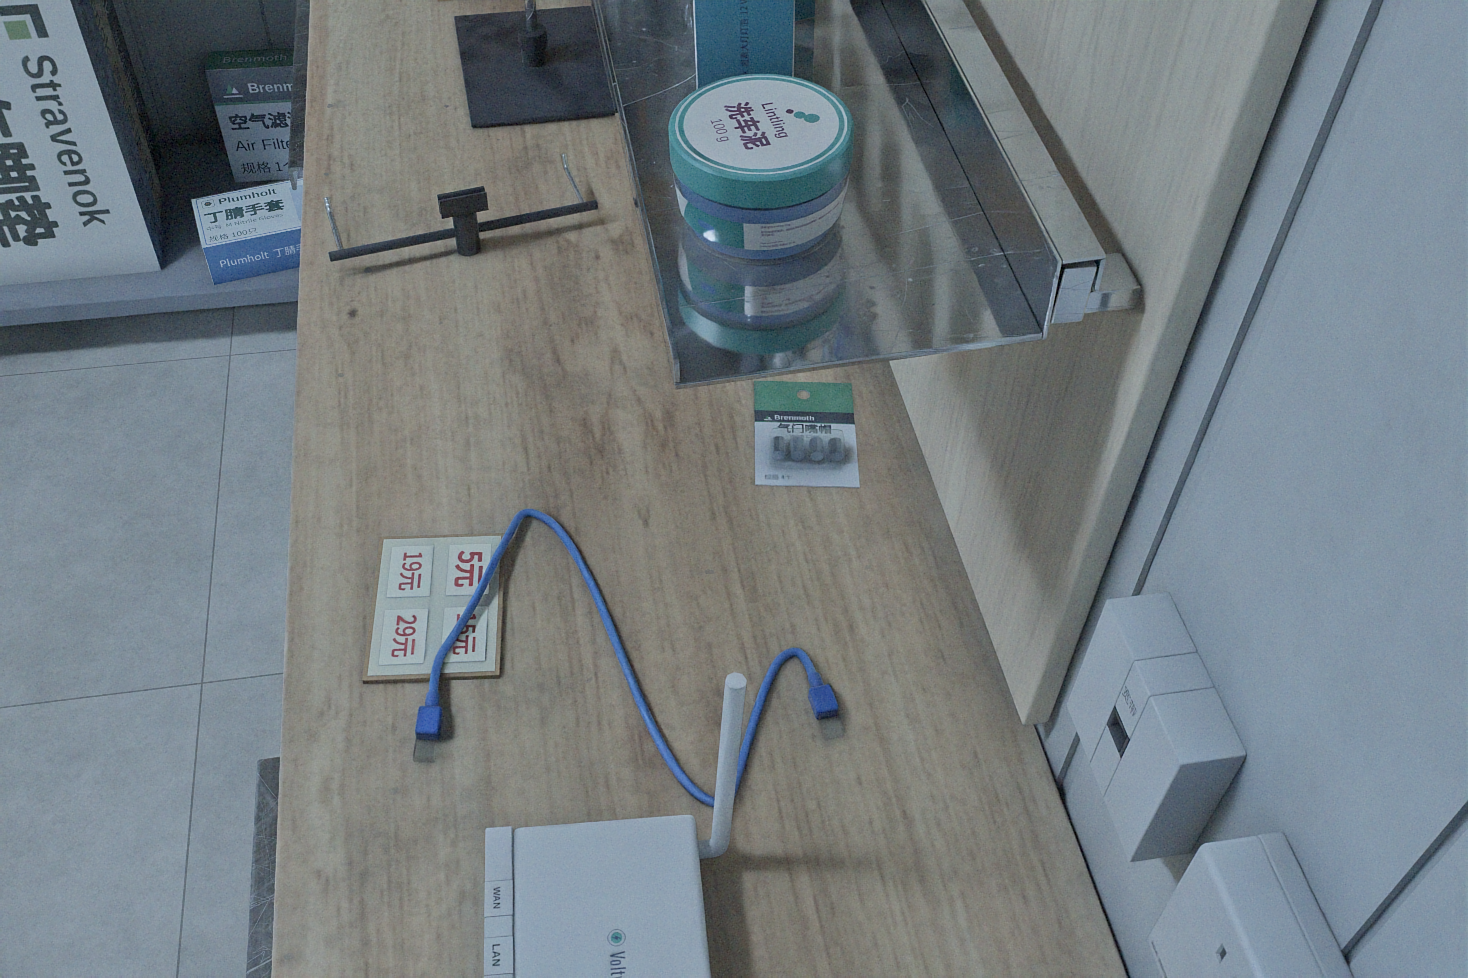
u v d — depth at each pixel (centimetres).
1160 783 59.7
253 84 210.9
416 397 99.0
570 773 79.4
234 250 203.3
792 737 81.5
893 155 68.4
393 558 88.6
